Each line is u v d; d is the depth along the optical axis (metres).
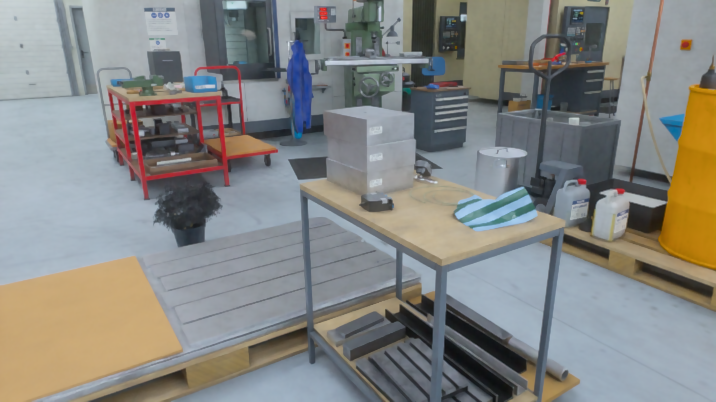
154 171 4.172
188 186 3.020
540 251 3.063
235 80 6.169
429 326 1.906
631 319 2.317
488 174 3.577
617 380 1.910
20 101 11.357
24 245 3.264
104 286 2.291
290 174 4.891
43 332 1.933
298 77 5.984
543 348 1.530
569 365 2.000
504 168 3.528
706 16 3.851
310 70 6.668
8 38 11.344
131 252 3.132
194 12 5.698
